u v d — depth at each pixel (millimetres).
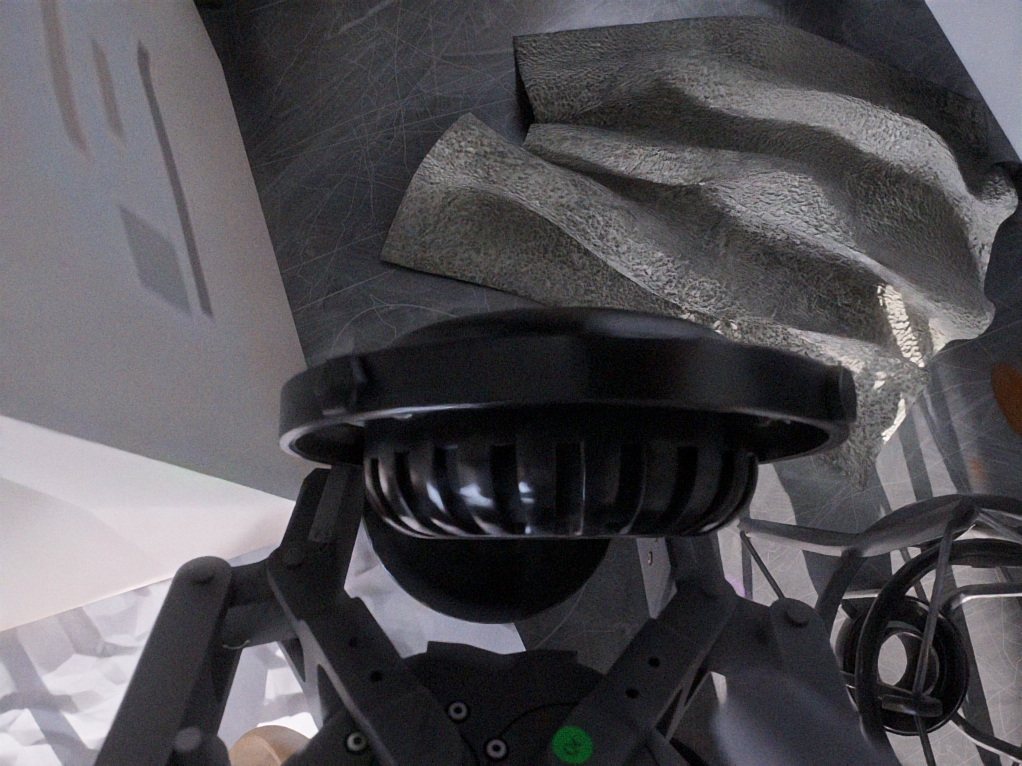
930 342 372
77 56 217
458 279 358
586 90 359
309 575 165
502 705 144
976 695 344
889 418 357
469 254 358
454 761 125
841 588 267
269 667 317
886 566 351
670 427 133
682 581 181
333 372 124
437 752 126
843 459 358
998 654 348
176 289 231
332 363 125
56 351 136
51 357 132
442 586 316
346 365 122
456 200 362
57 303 150
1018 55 326
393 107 372
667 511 139
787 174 346
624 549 341
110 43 242
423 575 316
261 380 282
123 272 199
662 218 367
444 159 345
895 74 402
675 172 351
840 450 359
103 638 312
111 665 311
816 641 163
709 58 353
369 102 371
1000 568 340
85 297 168
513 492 133
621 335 114
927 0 357
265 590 167
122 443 141
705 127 374
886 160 378
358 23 379
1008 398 373
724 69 353
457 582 317
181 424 178
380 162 366
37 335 132
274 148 362
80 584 292
